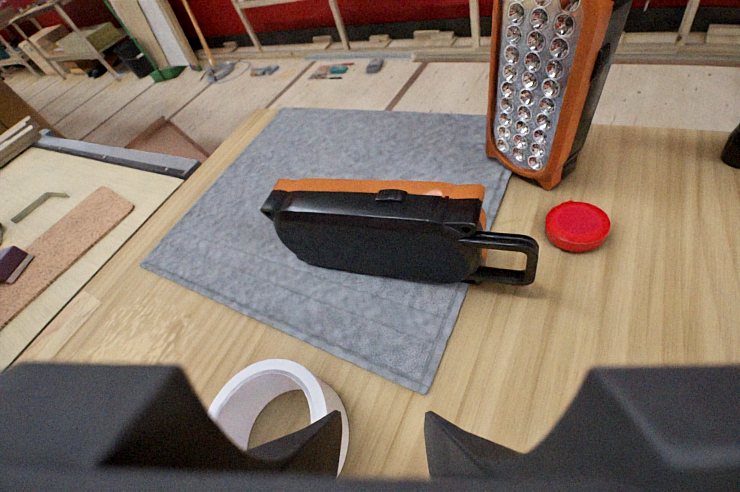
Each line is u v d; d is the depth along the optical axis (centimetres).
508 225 33.9
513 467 5.2
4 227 65.5
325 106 205.5
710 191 30.1
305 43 277.0
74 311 44.2
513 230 33.4
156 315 39.7
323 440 9.8
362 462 25.1
